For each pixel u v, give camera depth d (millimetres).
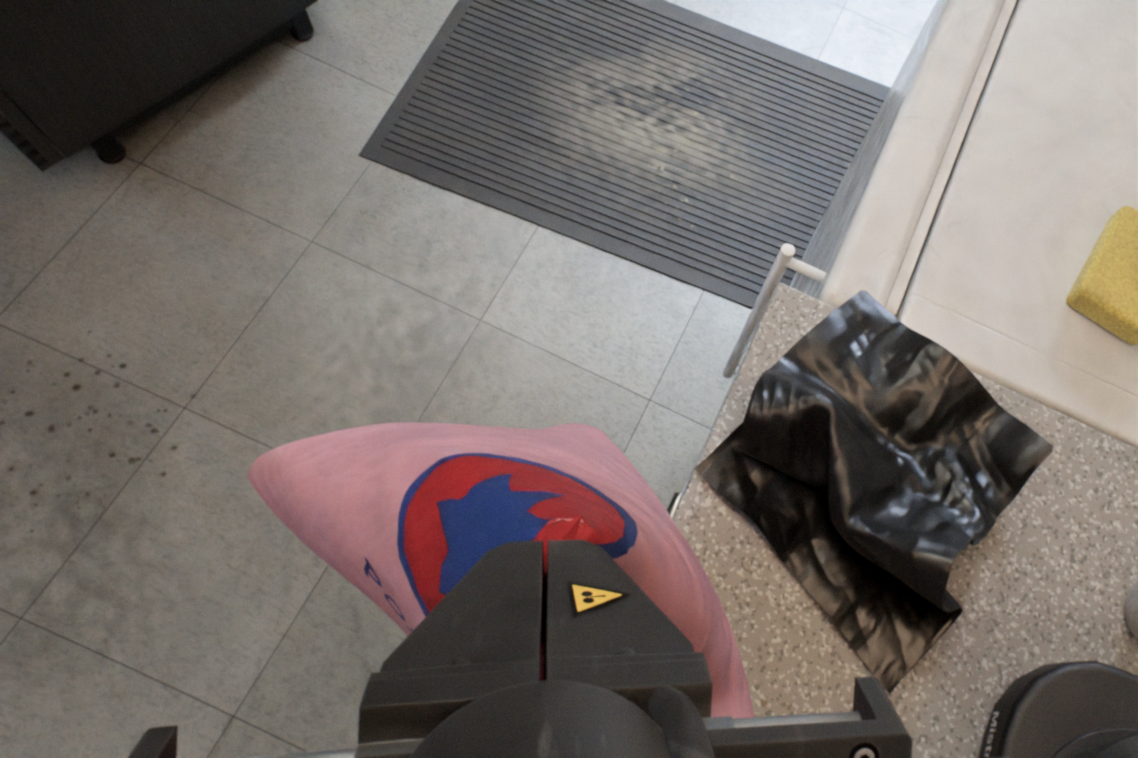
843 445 574
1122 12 934
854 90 1886
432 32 1801
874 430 638
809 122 1835
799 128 1829
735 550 595
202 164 1621
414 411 1498
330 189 1636
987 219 810
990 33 910
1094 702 552
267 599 1362
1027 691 551
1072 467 652
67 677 1294
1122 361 771
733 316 1646
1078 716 547
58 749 1262
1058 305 785
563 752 167
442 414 1503
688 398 1572
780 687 567
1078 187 838
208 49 1539
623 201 1702
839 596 585
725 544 596
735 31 1905
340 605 1371
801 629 582
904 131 841
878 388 647
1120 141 866
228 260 1558
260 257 1568
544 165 1711
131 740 1275
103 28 1366
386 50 1769
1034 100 872
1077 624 608
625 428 1535
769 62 1882
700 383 1586
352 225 1614
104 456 1410
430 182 1665
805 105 1850
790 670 571
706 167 1758
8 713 1271
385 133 1692
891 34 1965
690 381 1585
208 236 1570
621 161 1738
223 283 1541
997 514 617
